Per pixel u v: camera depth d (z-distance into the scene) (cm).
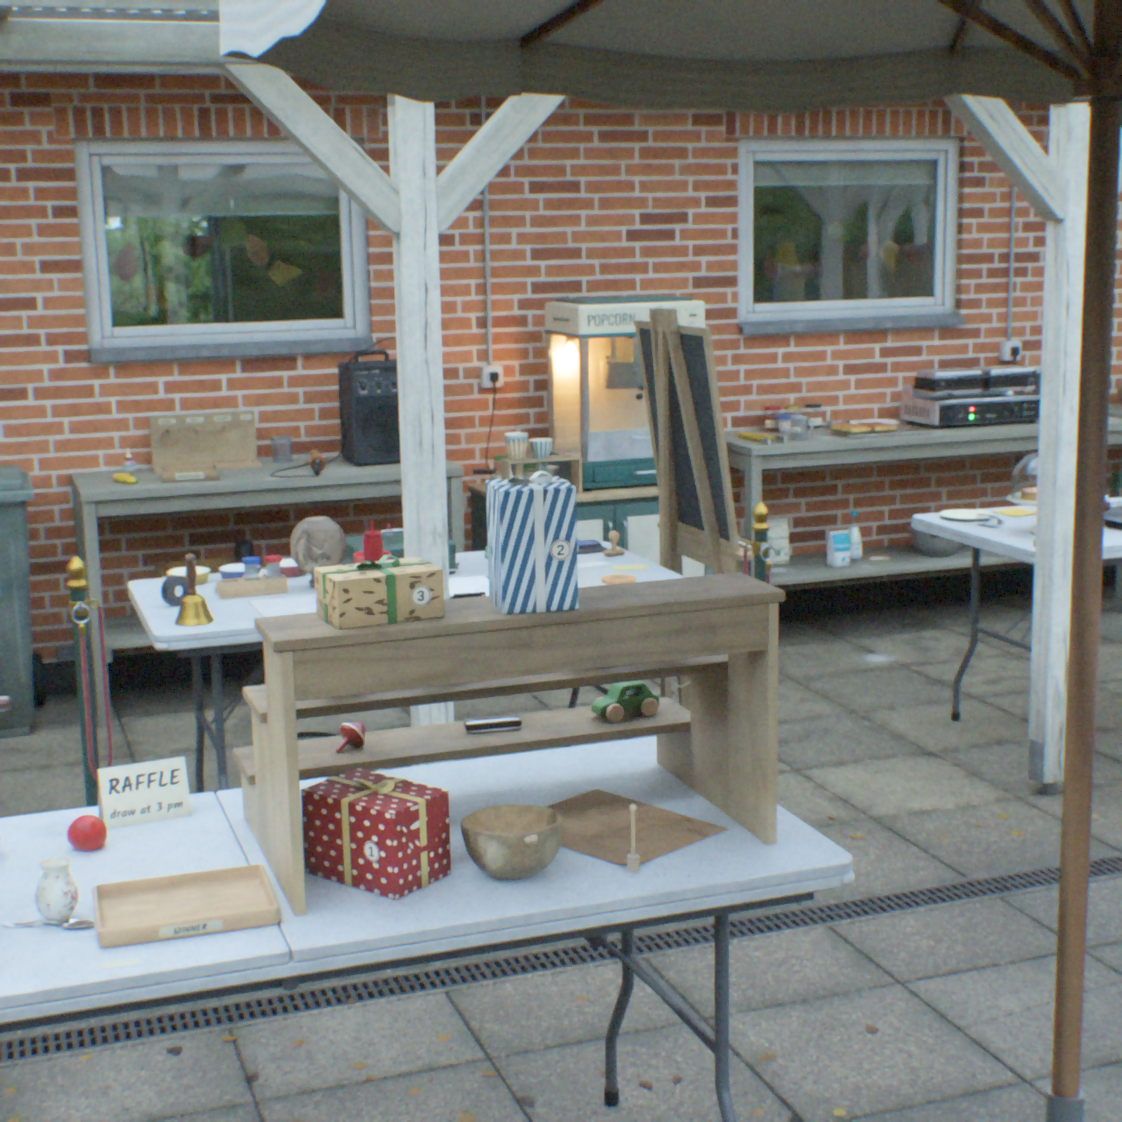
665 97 330.2
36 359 635.4
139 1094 350.9
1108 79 228.1
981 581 791.7
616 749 330.9
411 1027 378.0
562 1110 341.3
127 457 637.6
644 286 710.8
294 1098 348.0
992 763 553.1
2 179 620.5
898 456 705.4
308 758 288.0
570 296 701.1
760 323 732.6
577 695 539.9
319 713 265.1
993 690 638.6
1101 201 233.5
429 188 422.4
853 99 343.6
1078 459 241.8
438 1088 350.9
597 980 399.6
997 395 751.3
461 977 404.2
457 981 400.9
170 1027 380.6
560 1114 339.7
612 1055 340.7
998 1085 347.7
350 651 248.7
